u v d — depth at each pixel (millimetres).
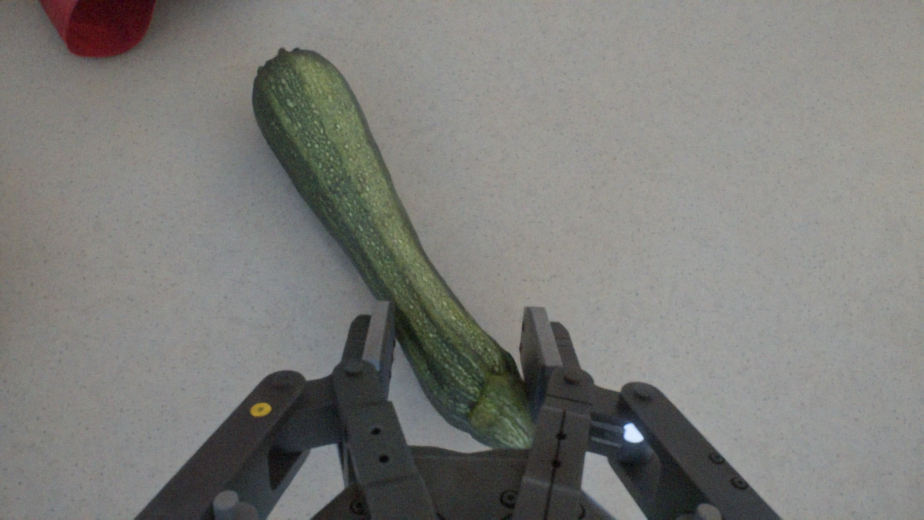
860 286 251
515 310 235
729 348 237
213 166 242
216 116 249
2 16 255
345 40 265
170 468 207
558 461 129
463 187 249
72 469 204
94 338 218
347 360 167
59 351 215
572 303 237
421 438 217
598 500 216
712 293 244
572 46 275
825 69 284
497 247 242
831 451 228
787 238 254
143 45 256
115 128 243
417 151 252
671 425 148
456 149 254
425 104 259
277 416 145
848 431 231
